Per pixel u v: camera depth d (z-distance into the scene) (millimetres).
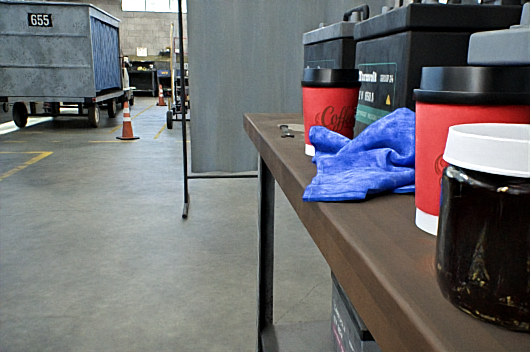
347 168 538
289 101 3325
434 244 338
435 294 263
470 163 221
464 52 592
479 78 315
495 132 233
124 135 6590
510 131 237
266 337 1398
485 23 583
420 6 573
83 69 7214
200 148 3301
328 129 605
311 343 1372
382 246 332
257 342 1449
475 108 318
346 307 1180
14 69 7095
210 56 3204
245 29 3168
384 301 276
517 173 206
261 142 903
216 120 3324
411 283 275
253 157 3412
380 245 334
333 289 1347
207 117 3288
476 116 319
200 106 3244
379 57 691
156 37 16320
